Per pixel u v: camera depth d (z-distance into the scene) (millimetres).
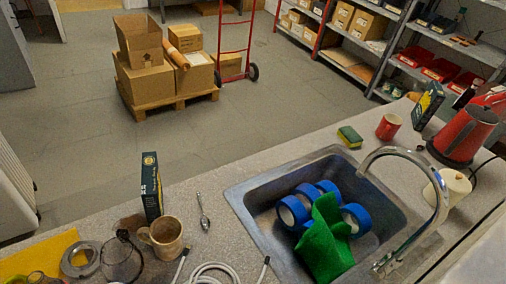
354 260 948
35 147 2059
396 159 1102
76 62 2945
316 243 864
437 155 1118
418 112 1263
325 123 2708
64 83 2659
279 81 3165
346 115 2850
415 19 2735
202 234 777
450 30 2425
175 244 665
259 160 1007
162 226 722
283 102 2876
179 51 2513
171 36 2542
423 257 802
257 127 2540
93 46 3229
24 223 1476
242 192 894
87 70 2863
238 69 3083
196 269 697
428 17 2616
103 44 3291
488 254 403
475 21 2460
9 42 2248
